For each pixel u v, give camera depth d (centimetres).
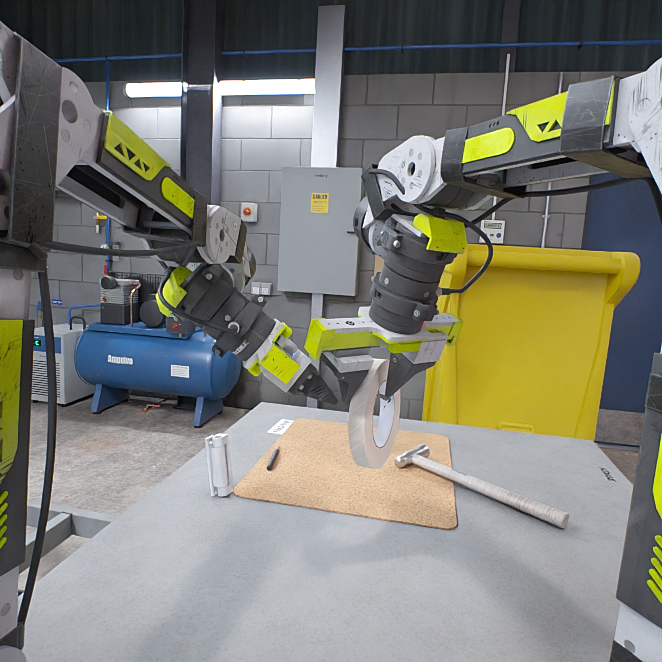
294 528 71.8
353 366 46.3
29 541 145.5
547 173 35.1
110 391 353.9
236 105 343.6
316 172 324.1
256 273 356.8
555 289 224.9
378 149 327.5
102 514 163.1
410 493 84.3
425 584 60.7
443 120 316.6
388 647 50.3
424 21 332.4
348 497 81.6
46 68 24.0
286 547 66.9
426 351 51.0
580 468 99.6
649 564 23.3
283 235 334.4
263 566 62.5
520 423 234.9
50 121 24.5
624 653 24.7
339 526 73.0
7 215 22.7
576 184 305.2
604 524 77.5
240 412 364.1
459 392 237.8
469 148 34.1
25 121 22.9
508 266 215.5
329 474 90.0
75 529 162.7
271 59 360.4
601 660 49.8
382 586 59.9
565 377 230.6
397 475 91.2
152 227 42.9
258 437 107.2
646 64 309.2
